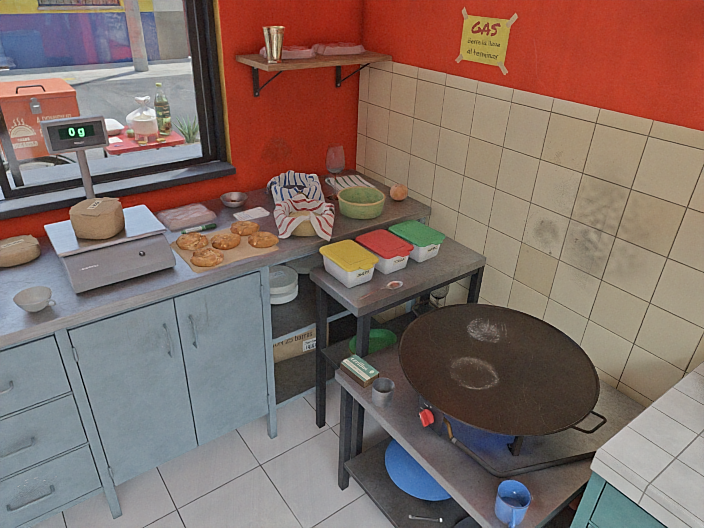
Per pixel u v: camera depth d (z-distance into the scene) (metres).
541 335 1.645
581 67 1.487
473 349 1.573
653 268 1.474
